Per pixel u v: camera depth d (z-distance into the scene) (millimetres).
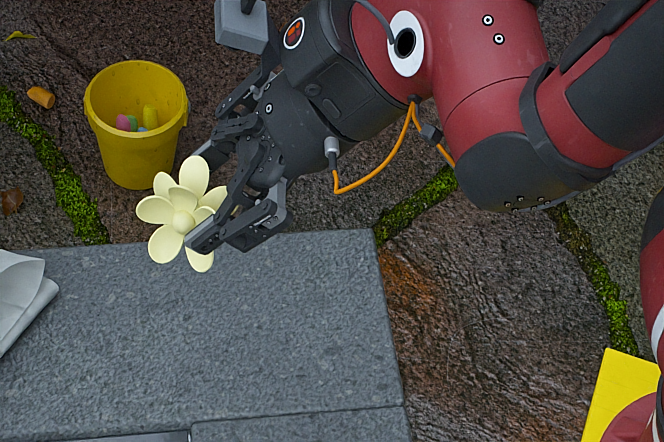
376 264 1497
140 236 2355
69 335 1417
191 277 1466
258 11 1131
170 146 2355
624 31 951
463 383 2270
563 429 2244
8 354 1399
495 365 2293
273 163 1211
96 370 1400
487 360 2297
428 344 2301
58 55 2539
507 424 2239
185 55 2567
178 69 2548
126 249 1477
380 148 2499
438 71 1083
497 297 2362
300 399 1405
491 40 1063
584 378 2297
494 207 1083
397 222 2417
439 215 2438
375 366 1432
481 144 1046
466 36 1067
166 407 1386
